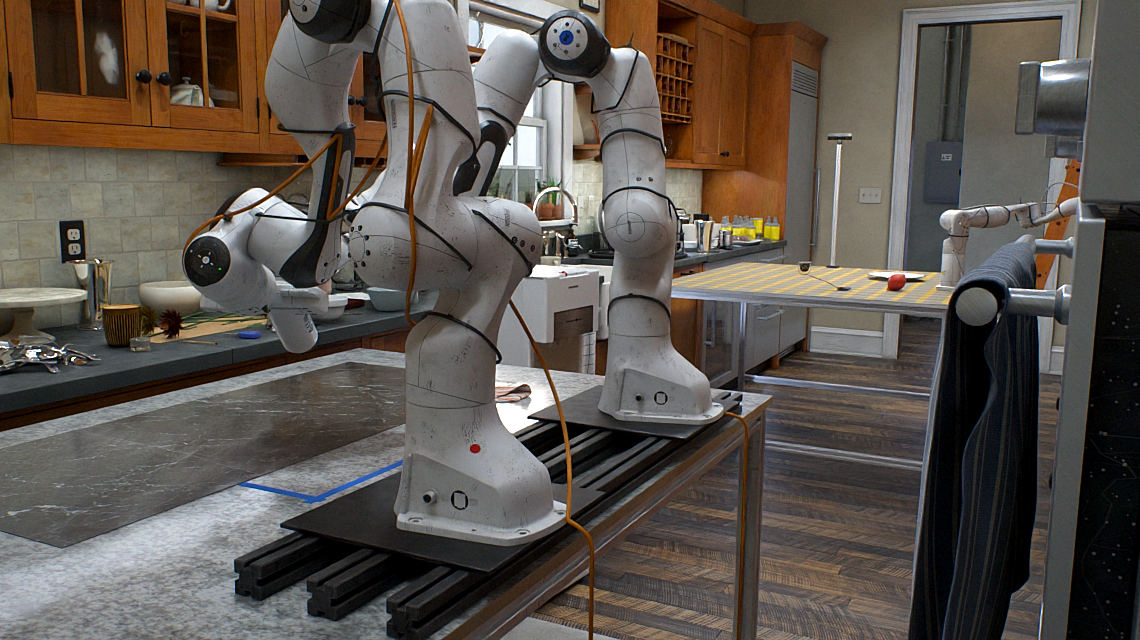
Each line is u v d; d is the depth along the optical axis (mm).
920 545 591
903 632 2854
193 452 1585
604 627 2861
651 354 1662
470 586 1039
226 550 1178
